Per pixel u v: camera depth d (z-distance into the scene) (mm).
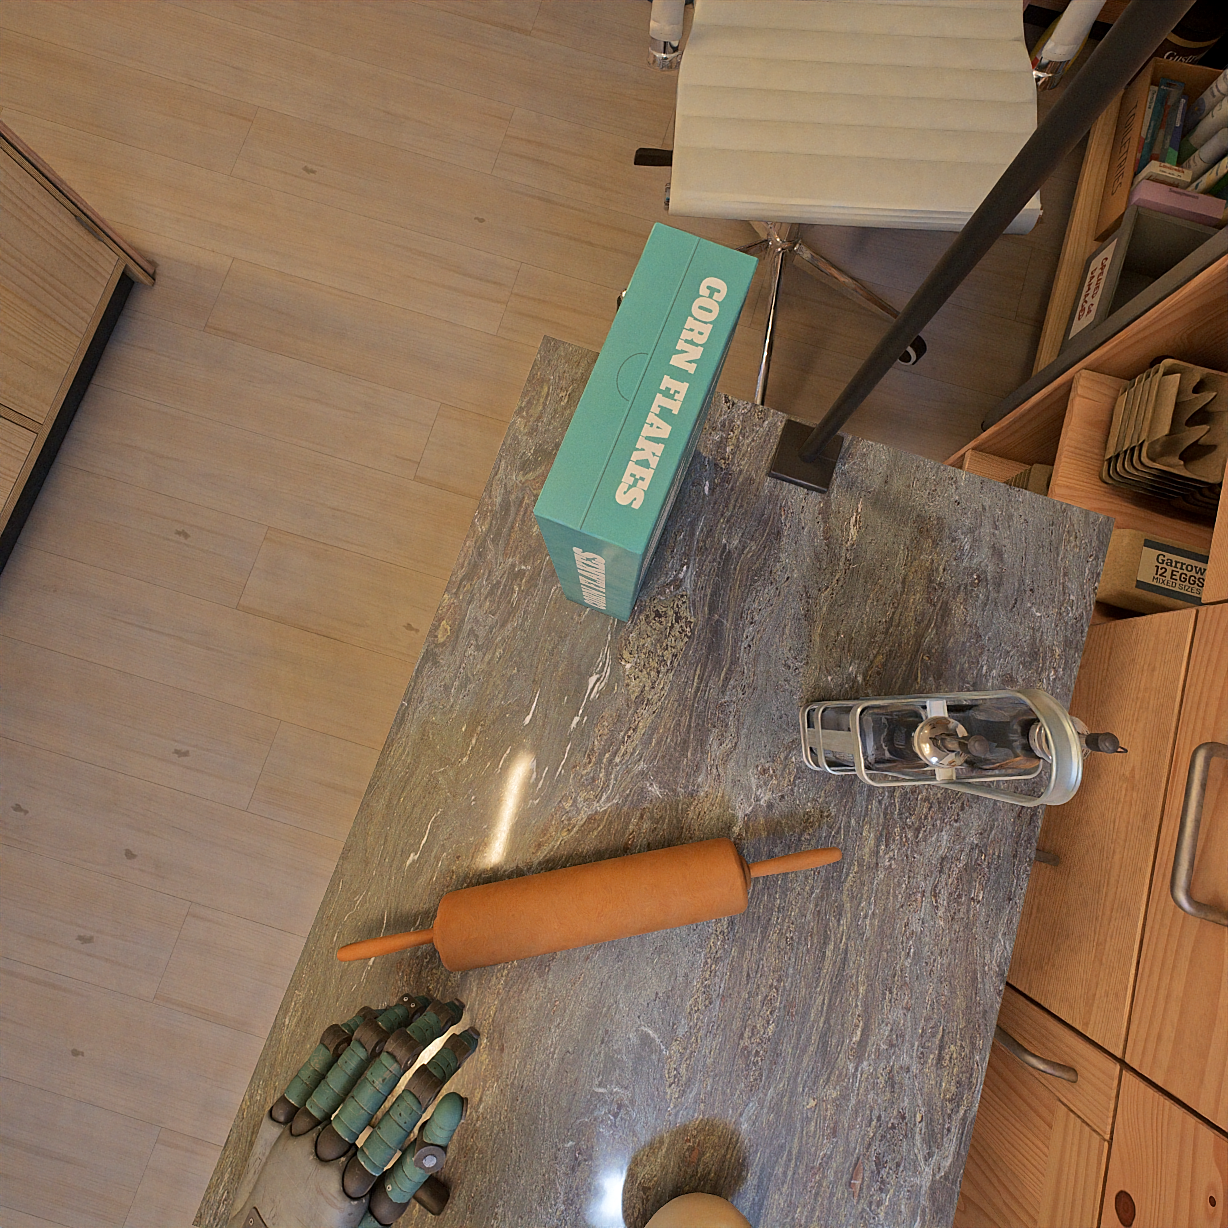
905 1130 568
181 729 1310
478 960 532
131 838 1279
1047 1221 604
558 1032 577
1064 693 624
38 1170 1195
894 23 924
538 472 653
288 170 1495
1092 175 1317
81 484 1383
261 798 1291
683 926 590
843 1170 563
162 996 1237
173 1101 1212
